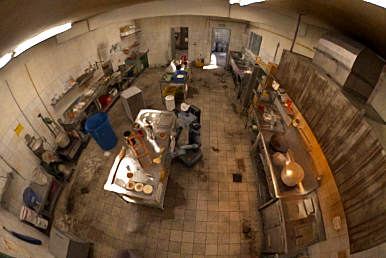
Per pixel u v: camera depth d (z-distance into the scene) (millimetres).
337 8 313
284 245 1190
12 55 462
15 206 841
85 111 3128
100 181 2454
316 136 949
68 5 464
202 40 6015
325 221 1115
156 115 2719
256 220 2077
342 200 541
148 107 4249
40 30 622
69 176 2390
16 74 989
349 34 628
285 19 1607
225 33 8528
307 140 1819
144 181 1766
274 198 1751
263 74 3294
